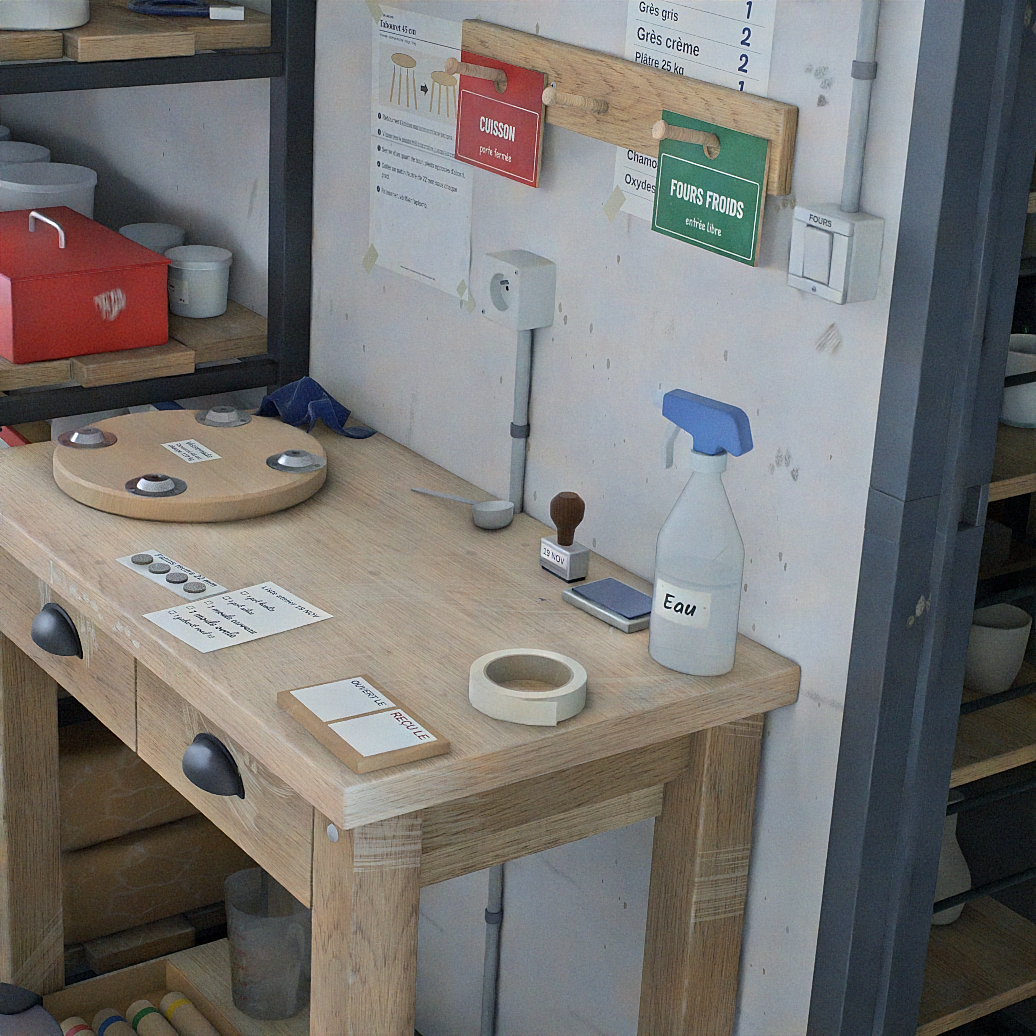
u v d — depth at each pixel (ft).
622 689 6.632
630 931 7.886
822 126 6.395
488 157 7.639
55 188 9.502
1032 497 14.737
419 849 6.322
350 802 5.988
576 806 6.738
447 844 6.482
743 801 7.055
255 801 6.649
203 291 9.196
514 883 8.475
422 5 7.987
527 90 7.399
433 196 8.132
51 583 7.423
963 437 6.342
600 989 8.108
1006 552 13.980
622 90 7.013
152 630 6.855
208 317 9.254
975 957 8.600
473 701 6.463
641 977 7.877
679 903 7.138
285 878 6.570
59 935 8.795
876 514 6.454
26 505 7.784
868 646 6.576
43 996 8.823
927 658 6.588
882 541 6.451
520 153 7.482
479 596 7.234
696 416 6.543
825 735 6.835
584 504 7.348
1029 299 13.386
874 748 6.634
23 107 11.068
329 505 7.935
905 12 6.054
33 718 8.403
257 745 6.349
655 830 7.179
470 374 8.134
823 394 6.583
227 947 9.494
